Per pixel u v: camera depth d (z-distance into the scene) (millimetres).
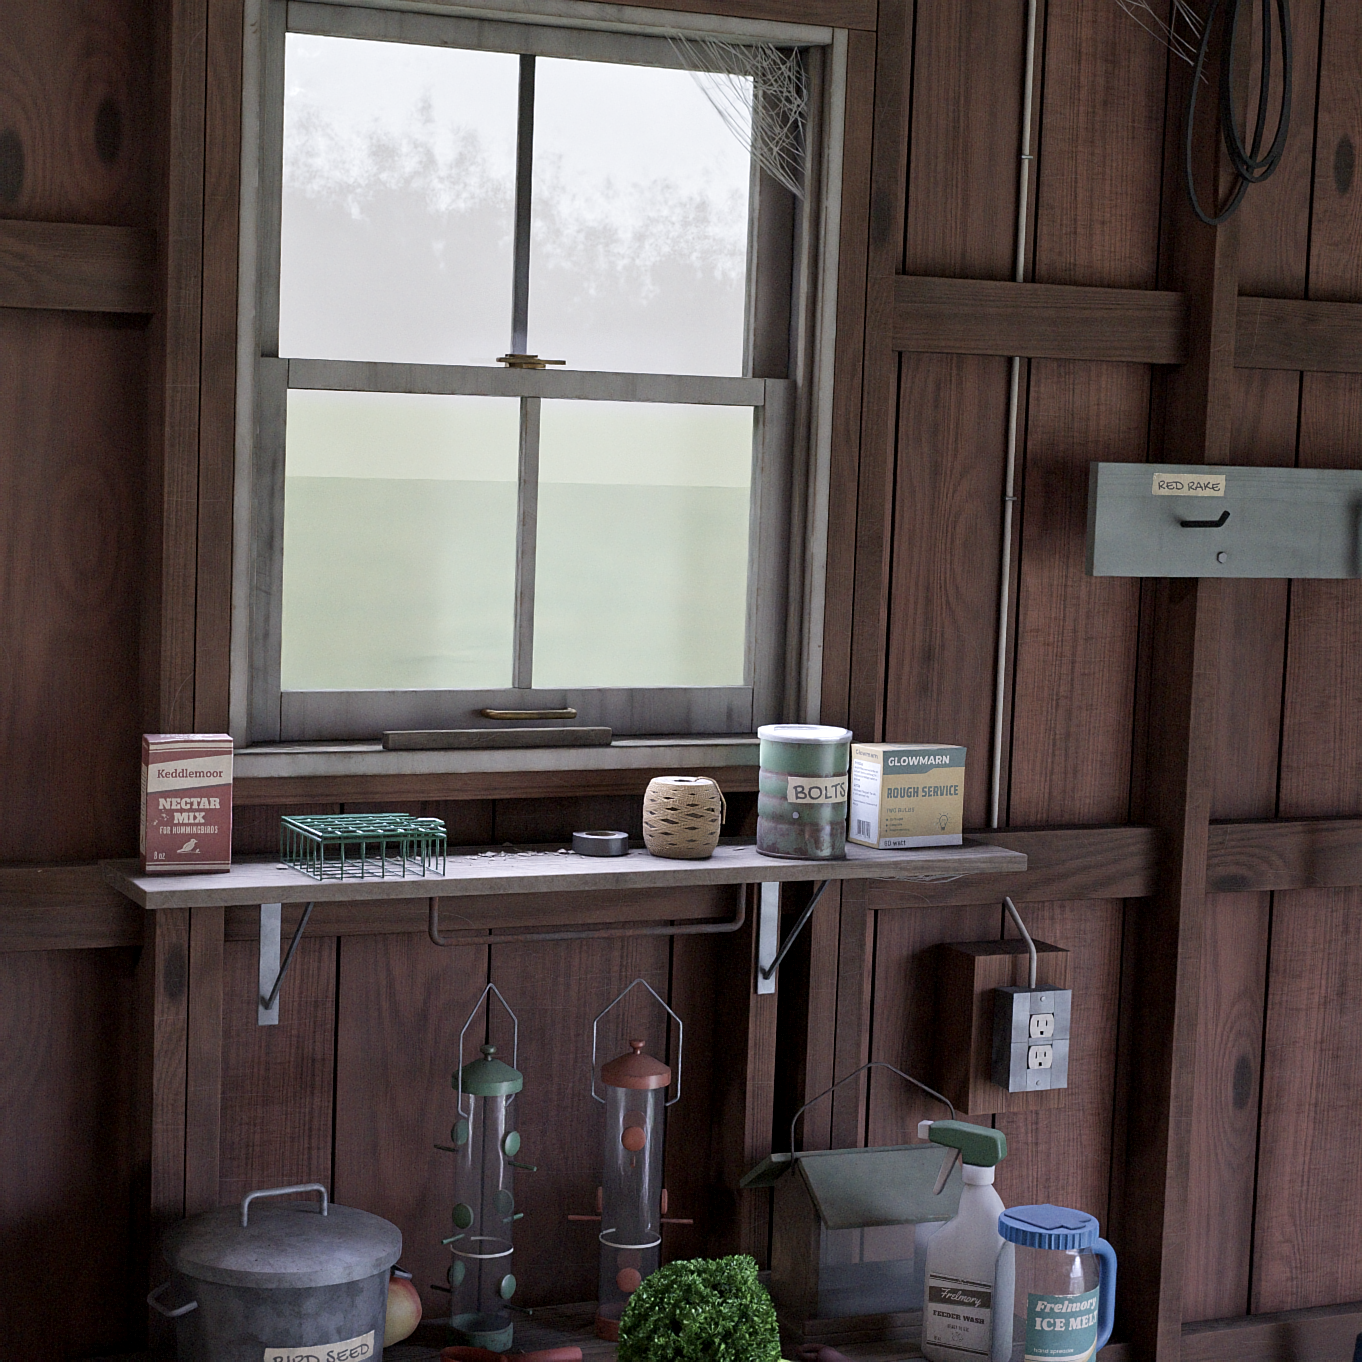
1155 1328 3621
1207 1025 3715
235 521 2985
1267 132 3612
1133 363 3558
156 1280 3033
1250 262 3621
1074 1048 3627
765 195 3295
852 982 3368
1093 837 3550
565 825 3288
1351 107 3662
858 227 3269
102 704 3036
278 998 3056
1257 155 3477
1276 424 3664
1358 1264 3865
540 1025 3300
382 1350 2890
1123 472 3436
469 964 3250
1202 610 3532
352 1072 3202
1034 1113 3610
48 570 2996
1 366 2953
